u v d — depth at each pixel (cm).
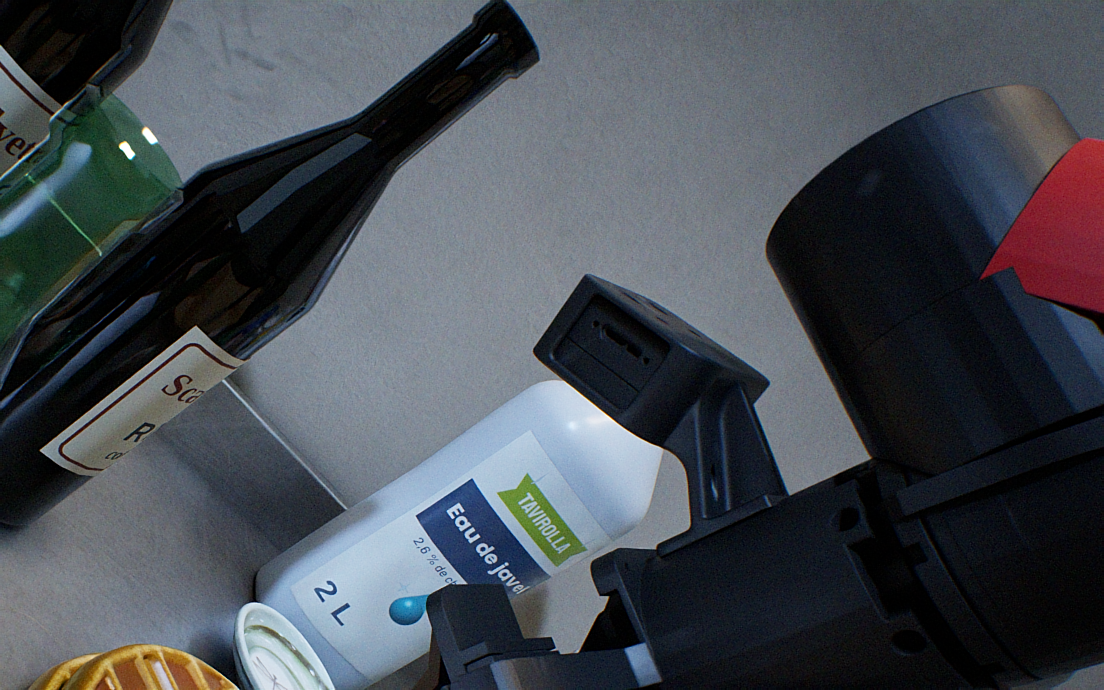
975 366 19.6
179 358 40.8
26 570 45.7
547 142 59.7
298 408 69.3
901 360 20.8
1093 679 88.8
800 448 73.2
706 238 63.6
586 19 55.9
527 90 57.9
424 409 69.8
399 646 63.3
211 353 40.9
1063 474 18.6
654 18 56.0
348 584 61.3
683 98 58.6
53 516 50.4
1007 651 20.0
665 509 75.8
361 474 72.7
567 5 55.4
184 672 44.2
